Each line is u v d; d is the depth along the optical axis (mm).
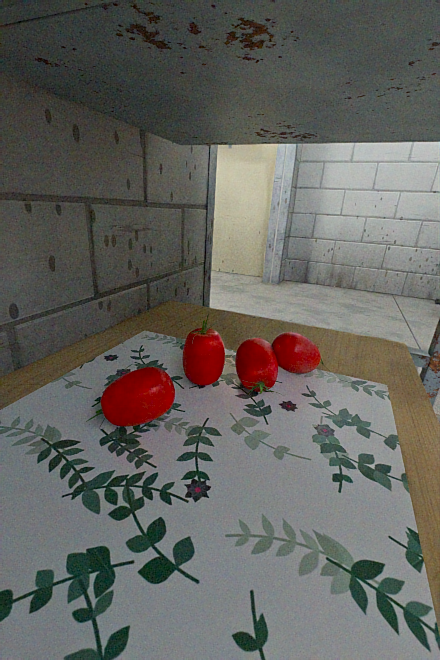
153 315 621
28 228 382
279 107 348
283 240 1925
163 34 213
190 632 161
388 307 1683
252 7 179
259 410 344
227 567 192
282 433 310
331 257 2040
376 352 513
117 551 197
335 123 395
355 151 1807
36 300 411
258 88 297
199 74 274
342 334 581
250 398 365
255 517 224
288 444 296
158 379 286
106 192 489
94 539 203
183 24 200
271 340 535
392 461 283
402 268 1904
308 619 169
